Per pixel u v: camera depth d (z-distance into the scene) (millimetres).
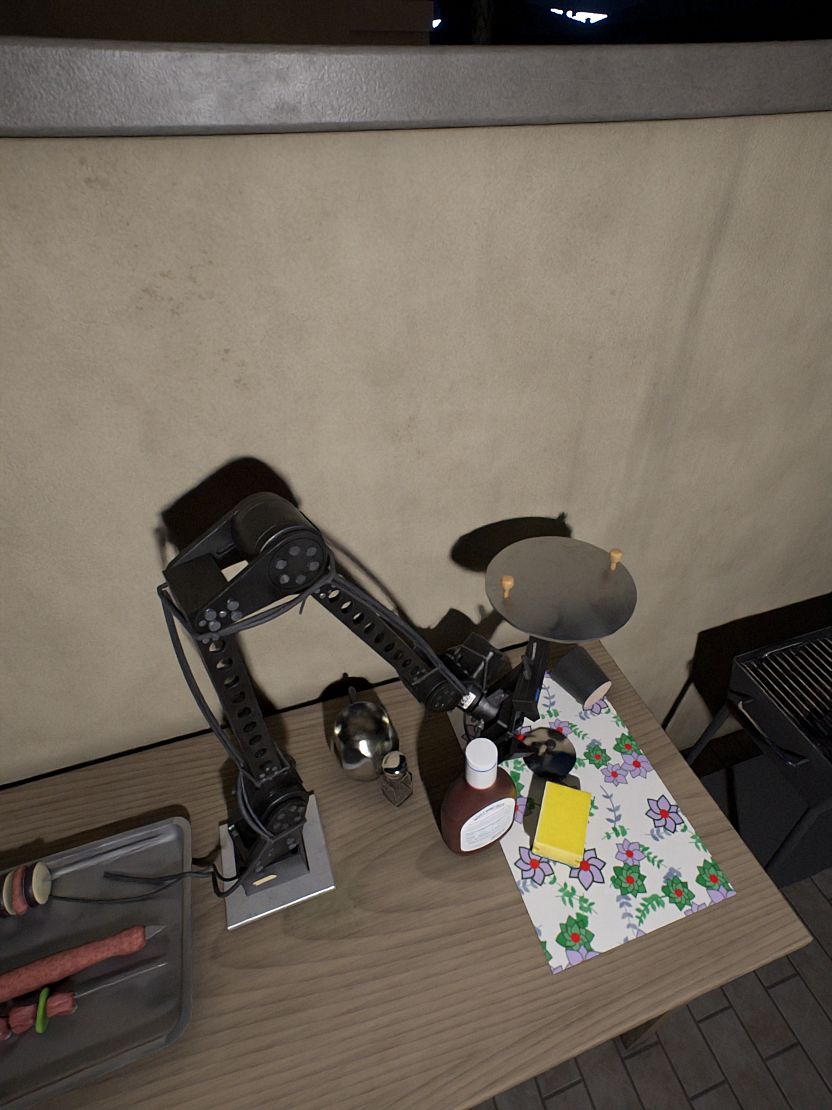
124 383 630
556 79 567
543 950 755
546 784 885
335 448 766
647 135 646
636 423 911
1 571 720
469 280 683
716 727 1290
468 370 758
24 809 905
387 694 1067
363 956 752
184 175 535
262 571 496
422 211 620
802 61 634
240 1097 652
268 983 731
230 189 553
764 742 1147
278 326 646
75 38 454
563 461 911
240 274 601
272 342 655
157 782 937
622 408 883
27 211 517
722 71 613
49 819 893
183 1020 680
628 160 656
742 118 669
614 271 736
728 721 1829
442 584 997
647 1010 707
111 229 543
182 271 582
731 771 1578
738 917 783
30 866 791
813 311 885
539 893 806
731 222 746
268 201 569
